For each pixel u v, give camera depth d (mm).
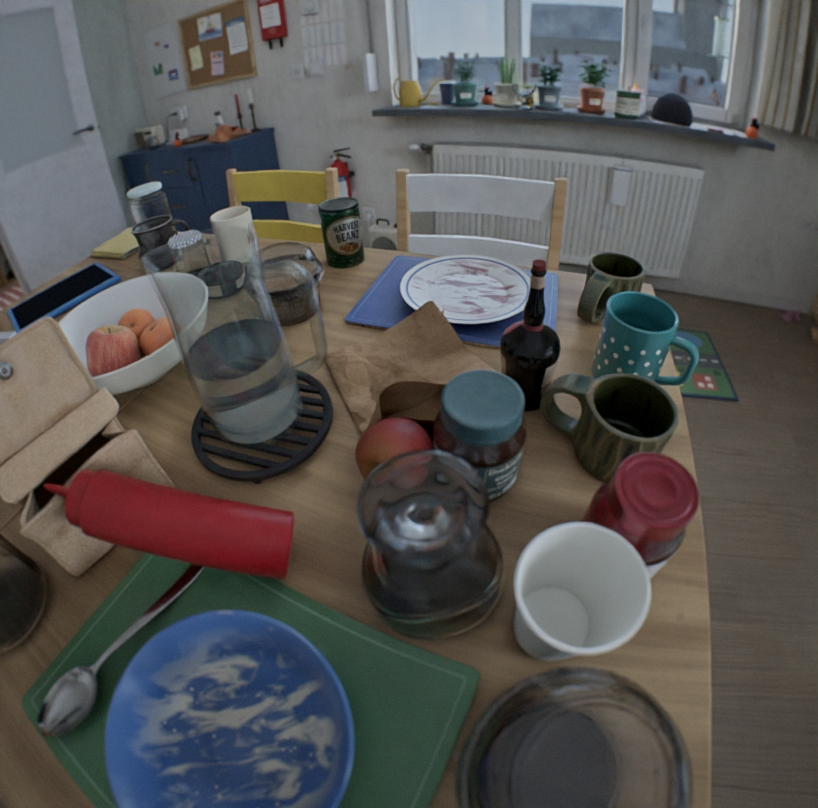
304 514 329
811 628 568
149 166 2318
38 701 158
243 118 2354
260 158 2269
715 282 1825
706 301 1845
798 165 1365
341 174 2205
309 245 823
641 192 1664
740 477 999
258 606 251
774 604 654
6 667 174
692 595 228
